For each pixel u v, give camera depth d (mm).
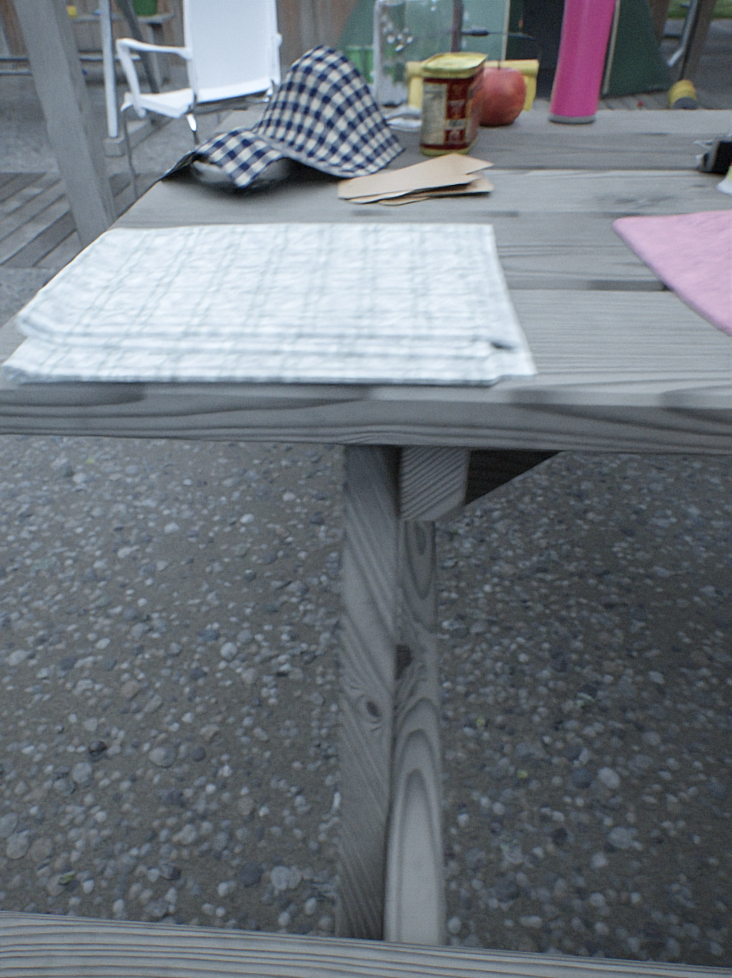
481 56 728
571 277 465
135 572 1265
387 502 457
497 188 629
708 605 1184
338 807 515
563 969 396
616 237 525
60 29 1687
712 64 5831
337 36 5931
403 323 383
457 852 872
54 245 2612
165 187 646
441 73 667
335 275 439
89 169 1881
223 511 1395
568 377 361
